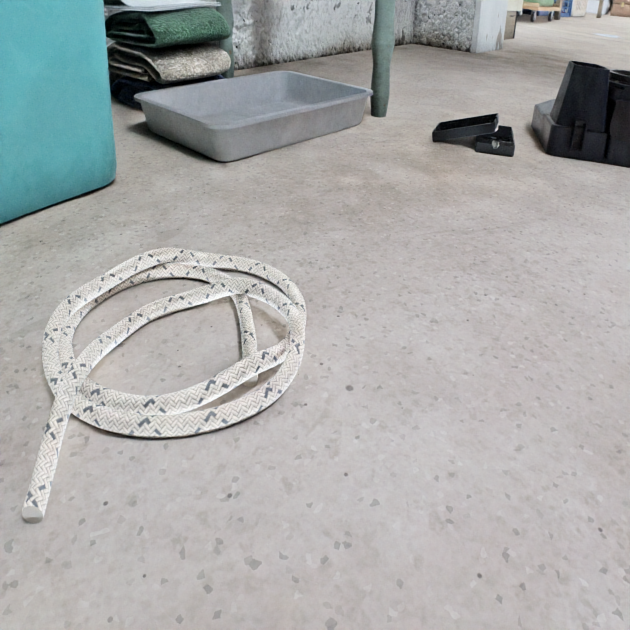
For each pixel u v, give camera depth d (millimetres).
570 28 3289
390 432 288
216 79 910
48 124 498
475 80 1265
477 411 304
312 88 928
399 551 229
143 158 674
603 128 724
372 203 572
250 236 491
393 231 512
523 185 636
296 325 332
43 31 466
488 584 217
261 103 938
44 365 305
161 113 723
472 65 1480
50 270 425
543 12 4342
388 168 675
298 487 255
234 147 661
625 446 283
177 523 237
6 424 281
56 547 223
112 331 333
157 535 231
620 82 757
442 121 897
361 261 456
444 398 312
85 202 547
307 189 601
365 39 1646
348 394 312
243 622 202
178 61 835
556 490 258
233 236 490
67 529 231
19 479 251
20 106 470
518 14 3880
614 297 419
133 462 265
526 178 659
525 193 613
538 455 277
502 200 591
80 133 530
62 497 245
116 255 450
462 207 569
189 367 328
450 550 230
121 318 371
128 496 248
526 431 292
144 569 218
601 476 266
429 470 267
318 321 376
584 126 718
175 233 490
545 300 411
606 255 484
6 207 487
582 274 450
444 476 264
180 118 688
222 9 1093
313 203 566
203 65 862
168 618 201
